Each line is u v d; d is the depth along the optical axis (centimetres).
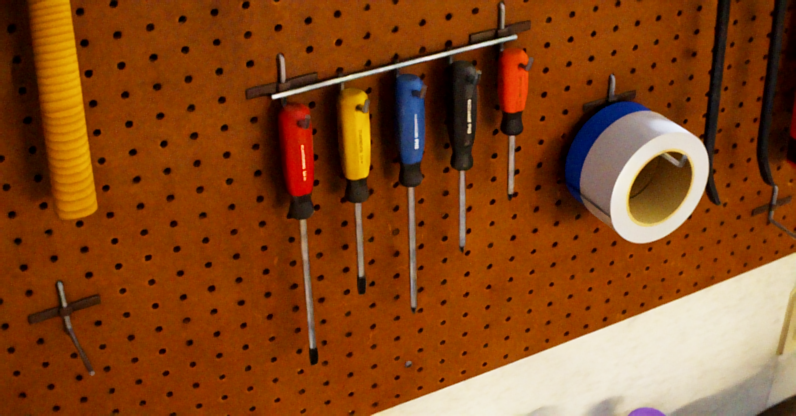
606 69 115.0
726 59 122.5
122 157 94.7
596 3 110.3
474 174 113.7
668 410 154.2
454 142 106.4
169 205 99.1
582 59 112.9
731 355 155.0
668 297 137.7
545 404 140.8
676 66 119.4
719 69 116.4
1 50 85.3
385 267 114.2
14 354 98.9
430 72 105.2
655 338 144.8
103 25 88.3
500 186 116.0
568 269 126.8
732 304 149.3
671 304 142.9
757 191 136.8
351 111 99.0
